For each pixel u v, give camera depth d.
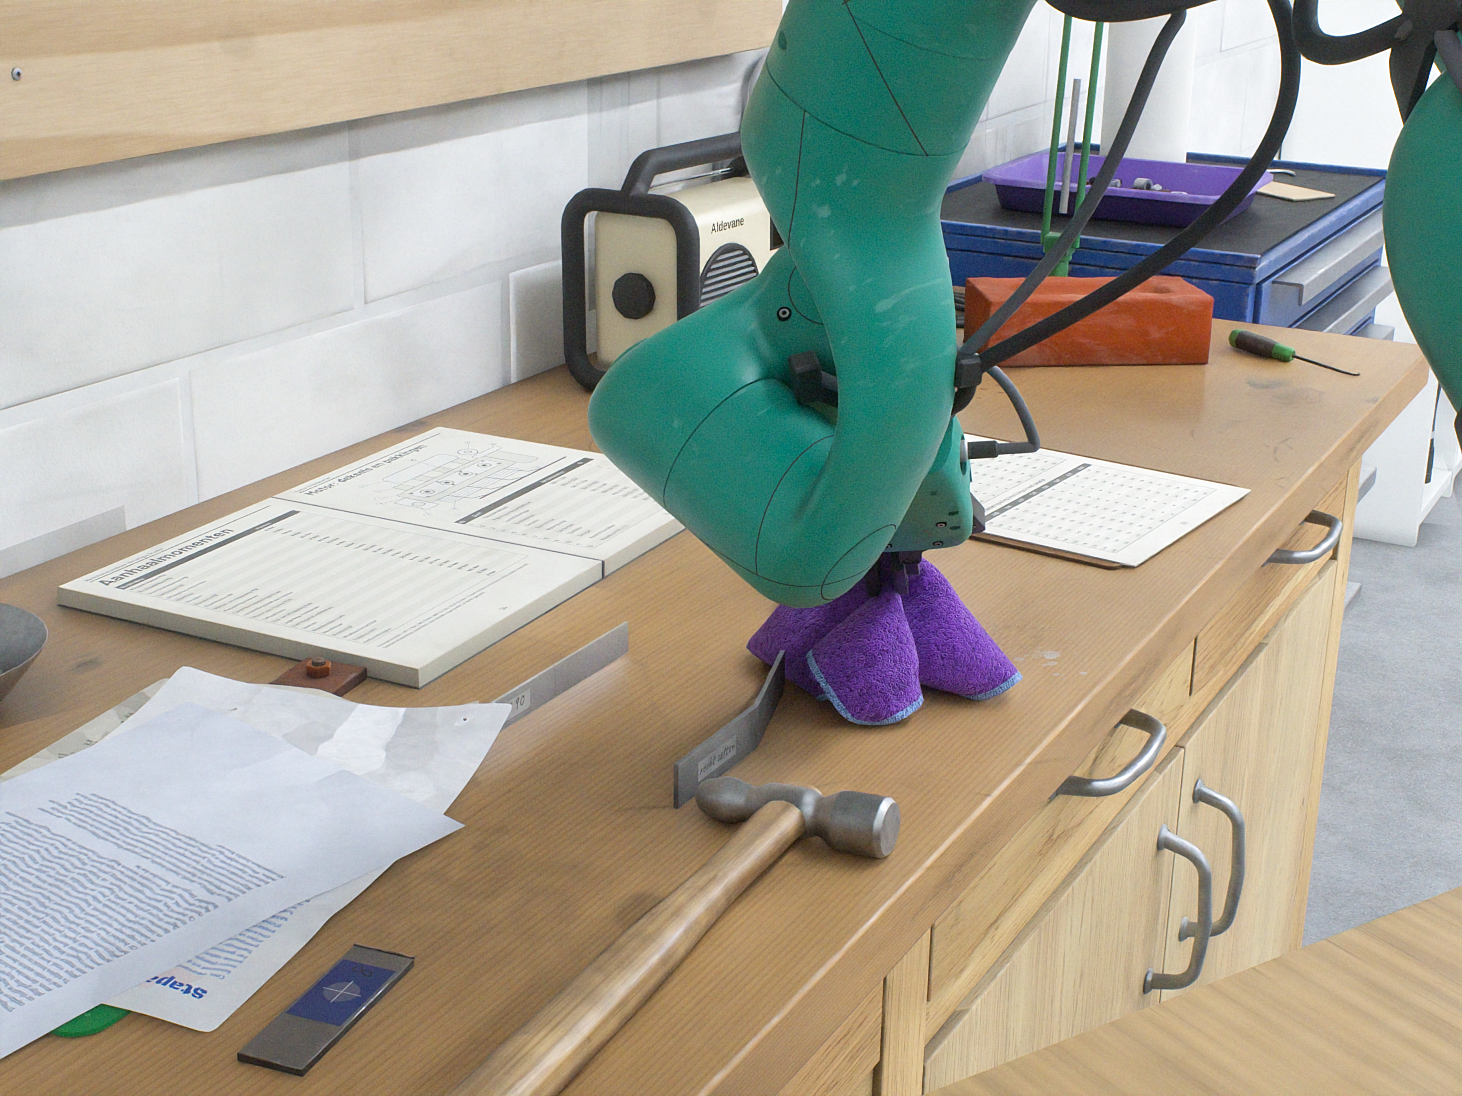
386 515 1.424
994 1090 0.758
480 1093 0.760
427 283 1.692
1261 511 1.506
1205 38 3.520
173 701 1.131
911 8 0.720
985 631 1.171
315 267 1.563
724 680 1.192
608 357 1.790
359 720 1.109
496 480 1.504
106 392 1.396
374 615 1.245
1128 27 2.572
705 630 1.265
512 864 0.977
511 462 1.547
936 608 1.162
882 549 0.863
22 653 1.151
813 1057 1.032
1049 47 2.865
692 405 0.854
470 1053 0.827
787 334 0.866
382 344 1.652
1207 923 1.587
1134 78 2.585
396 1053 0.826
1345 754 3.237
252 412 1.528
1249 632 1.766
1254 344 1.951
